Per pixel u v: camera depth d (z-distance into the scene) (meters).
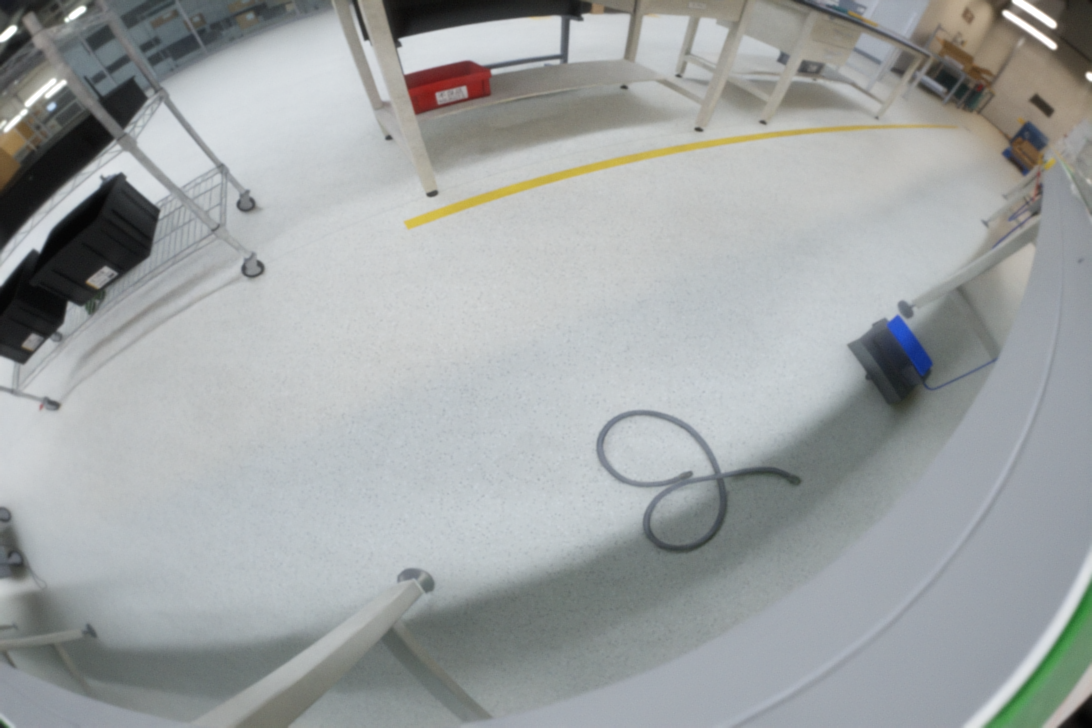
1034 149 1.513
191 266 1.023
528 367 0.861
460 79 0.925
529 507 0.737
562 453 0.783
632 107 1.320
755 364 0.855
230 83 1.901
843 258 0.995
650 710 0.075
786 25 0.800
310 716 0.450
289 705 0.157
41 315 0.564
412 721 0.480
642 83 1.440
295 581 0.648
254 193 1.156
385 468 0.770
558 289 0.941
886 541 0.107
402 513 0.730
